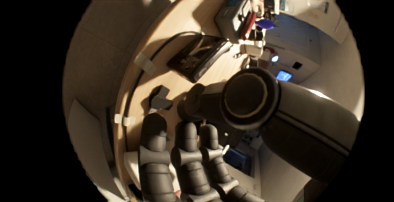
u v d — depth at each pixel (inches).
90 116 11.32
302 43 70.48
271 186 49.40
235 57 13.14
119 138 3.52
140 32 22.10
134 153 3.99
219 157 3.12
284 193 26.69
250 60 22.52
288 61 93.51
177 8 3.89
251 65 22.28
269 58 95.99
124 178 3.42
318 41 58.58
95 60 11.81
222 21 6.19
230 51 11.53
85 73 9.14
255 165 115.92
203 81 9.30
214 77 10.82
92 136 8.07
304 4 22.74
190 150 2.57
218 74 11.34
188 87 7.79
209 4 5.43
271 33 89.96
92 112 13.38
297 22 75.10
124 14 13.69
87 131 6.80
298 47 72.62
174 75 6.08
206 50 4.81
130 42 20.82
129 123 4.09
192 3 4.39
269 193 41.97
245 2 6.05
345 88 16.40
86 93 10.62
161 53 4.61
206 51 4.76
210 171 2.60
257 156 152.82
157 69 4.82
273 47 89.43
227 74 13.67
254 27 16.51
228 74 14.00
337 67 26.73
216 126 6.40
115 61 18.77
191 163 2.25
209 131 3.64
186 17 4.70
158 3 20.79
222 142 6.25
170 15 3.84
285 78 128.80
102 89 16.82
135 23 18.85
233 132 5.86
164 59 4.94
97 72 13.73
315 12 20.36
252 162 124.00
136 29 20.33
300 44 71.67
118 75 21.35
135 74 3.78
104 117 18.56
